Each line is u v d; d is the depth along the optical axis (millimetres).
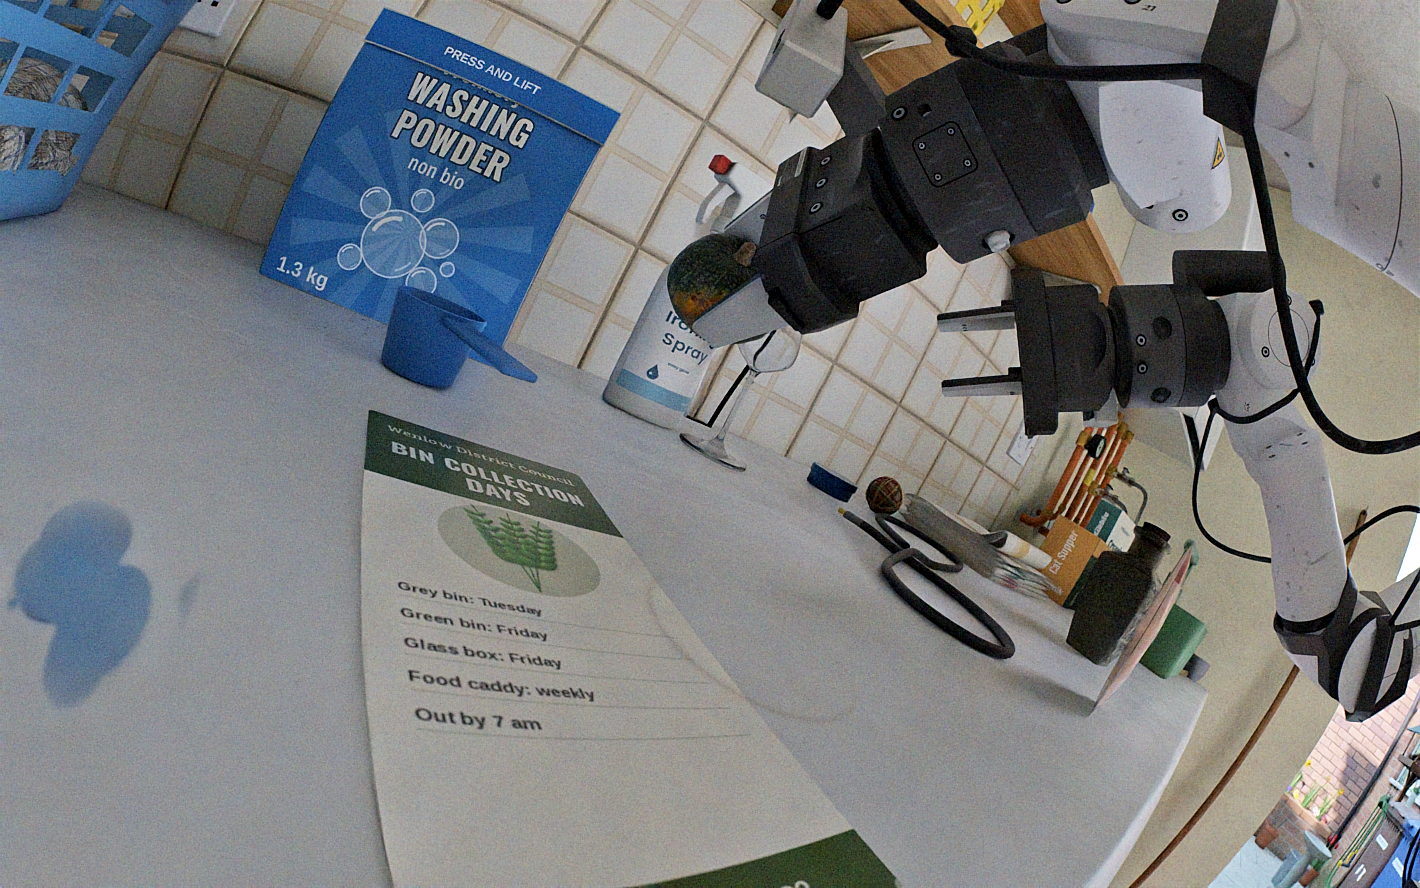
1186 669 890
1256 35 67
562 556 176
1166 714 404
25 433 68
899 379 801
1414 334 513
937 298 773
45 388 83
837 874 93
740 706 142
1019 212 190
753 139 565
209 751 55
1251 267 242
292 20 321
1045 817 144
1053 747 207
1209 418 328
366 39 266
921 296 759
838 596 280
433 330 255
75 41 97
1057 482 1192
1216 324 253
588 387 511
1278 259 98
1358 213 70
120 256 189
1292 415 258
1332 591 207
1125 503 1280
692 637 167
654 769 105
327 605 99
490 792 80
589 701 116
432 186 328
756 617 206
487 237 354
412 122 305
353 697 83
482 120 322
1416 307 497
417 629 108
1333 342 773
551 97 328
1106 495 1148
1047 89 158
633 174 531
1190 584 1060
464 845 67
